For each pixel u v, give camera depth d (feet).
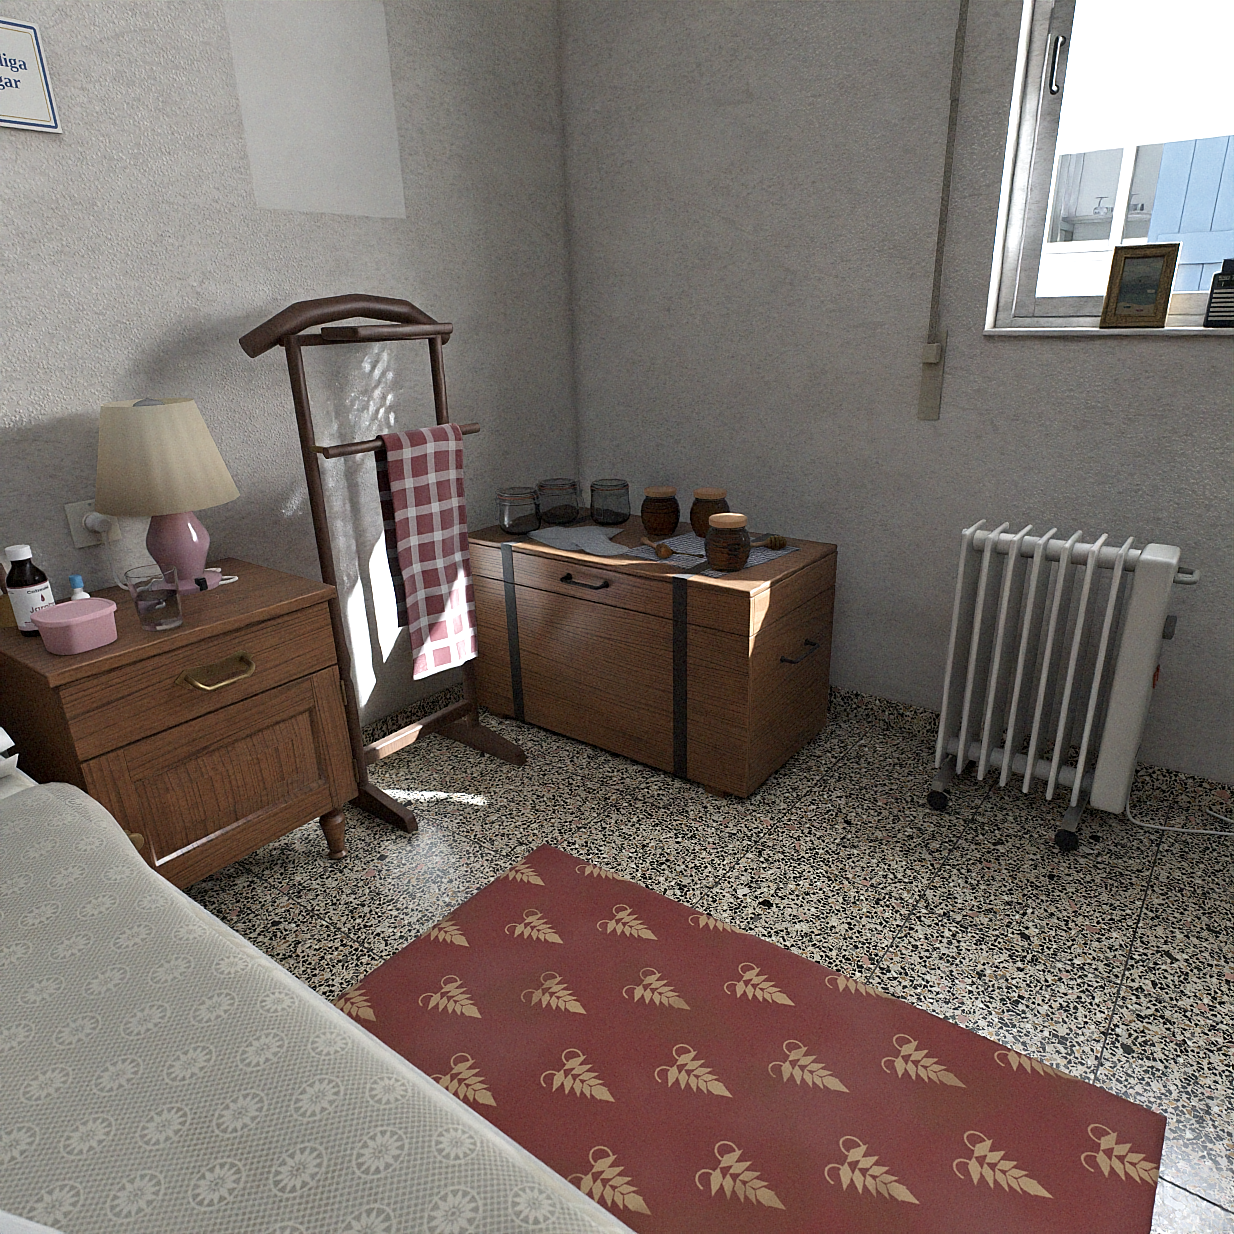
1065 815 5.480
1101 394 5.540
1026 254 5.781
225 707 4.665
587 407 8.146
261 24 5.221
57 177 4.544
